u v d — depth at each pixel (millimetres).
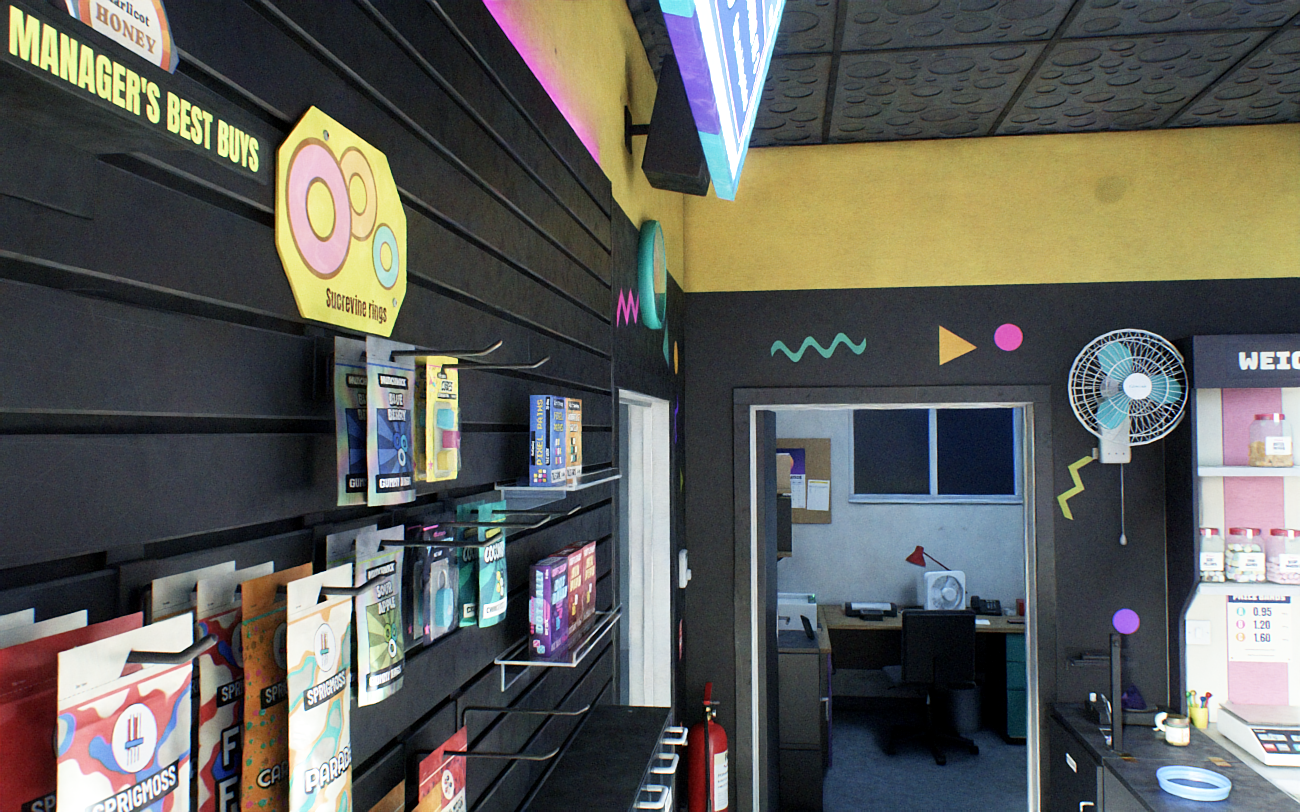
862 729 6284
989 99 3228
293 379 739
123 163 574
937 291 3643
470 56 1163
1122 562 3527
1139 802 2640
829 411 6789
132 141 500
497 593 1048
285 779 533
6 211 468
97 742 362
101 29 434
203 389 625
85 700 357
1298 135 3484
